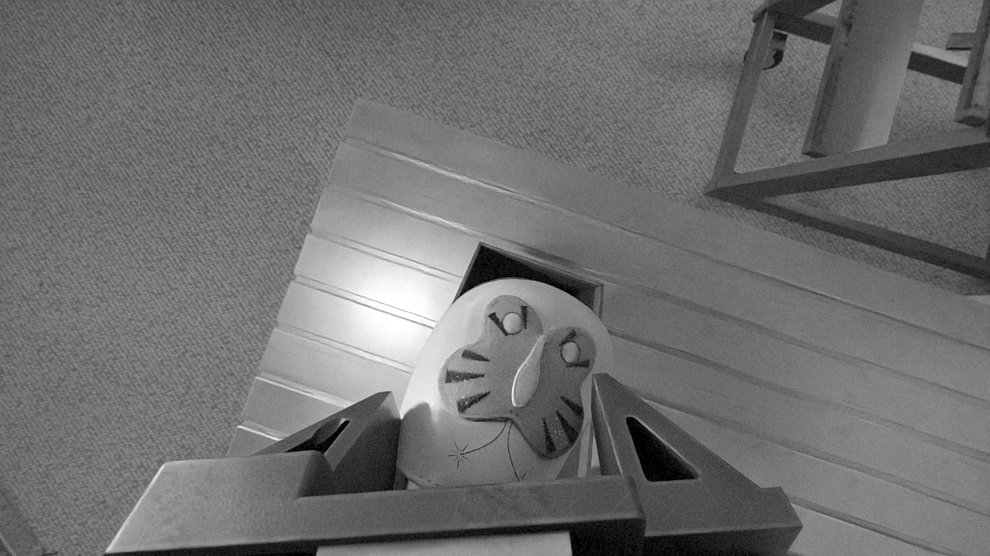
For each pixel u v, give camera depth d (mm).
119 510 1211
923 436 527
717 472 94
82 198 1260
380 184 529
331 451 93
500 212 527
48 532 1206
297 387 526
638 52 1294
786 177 924
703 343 520
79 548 1204
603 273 529
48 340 1236
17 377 1230
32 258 1249
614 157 1276
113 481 1215
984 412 517
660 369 518
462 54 1291
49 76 1280
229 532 70
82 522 1208
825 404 528
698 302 522
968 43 1097
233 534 69
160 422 1225
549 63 1291
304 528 69
